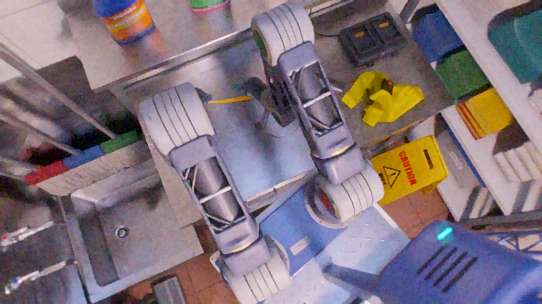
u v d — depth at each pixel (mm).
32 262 1348
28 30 843
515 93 1258
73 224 1707
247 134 1256
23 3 773
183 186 1205
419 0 1505
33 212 1490
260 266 660
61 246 1589
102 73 789
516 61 1238
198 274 1960
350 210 707
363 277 571
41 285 1342
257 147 1243
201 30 819
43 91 1062
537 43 1213
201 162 566
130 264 1888
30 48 895
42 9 807
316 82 659
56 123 1247
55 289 1415
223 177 600
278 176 1215
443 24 1608
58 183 1522
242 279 654
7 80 961
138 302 1920
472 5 1332
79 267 1668
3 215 1301
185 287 1941
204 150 550
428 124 2033
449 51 1638
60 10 830
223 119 1271
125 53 803
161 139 519
